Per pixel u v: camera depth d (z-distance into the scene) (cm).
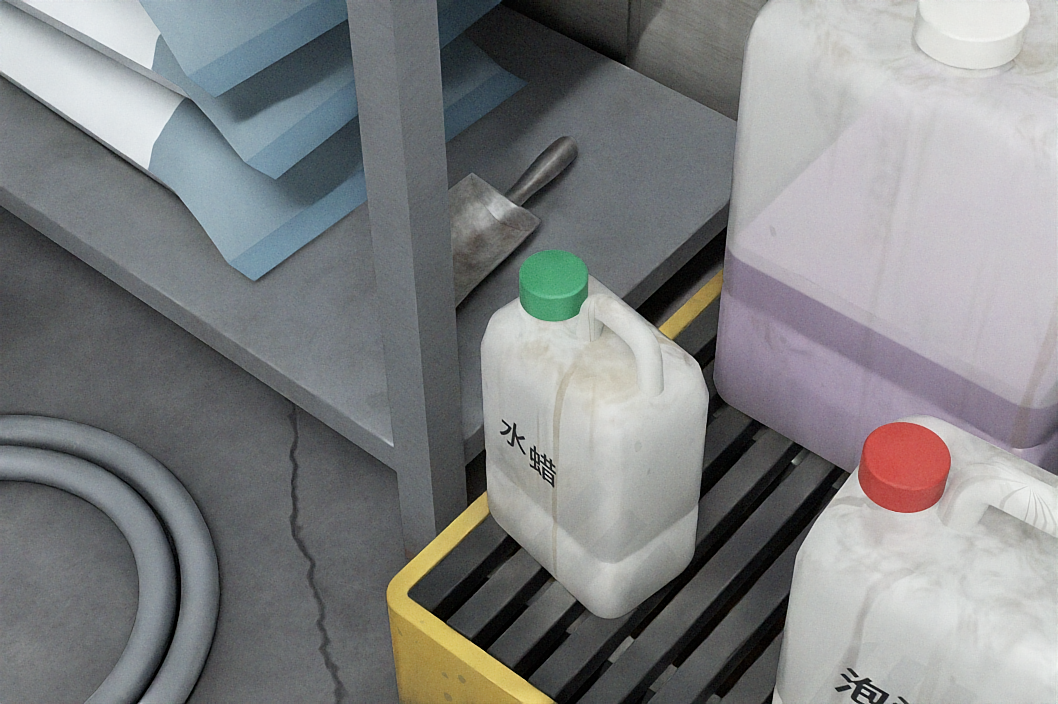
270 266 140.4
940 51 98.2
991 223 100.0
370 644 131.3
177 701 126.0
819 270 111.6
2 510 140.1
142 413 146.7
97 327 153.3
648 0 154.6
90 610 133.6
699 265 157.6
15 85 156.5
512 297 138.4
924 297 107.0
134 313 154.3
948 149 98.8
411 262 110.5
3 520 139.4
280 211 143.4
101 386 148.7
